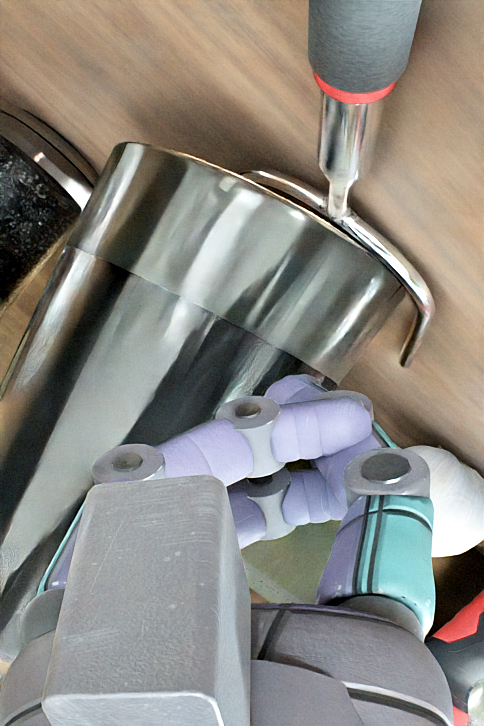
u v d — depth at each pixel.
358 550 0.132
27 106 0.373
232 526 0.098
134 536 0.088
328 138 0.172
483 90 0.146
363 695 0.101
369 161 0.184
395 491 0.145
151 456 0.150
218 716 0.072
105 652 0.075
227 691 0.077
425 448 0.395
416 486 0.146
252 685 0.096
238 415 0.158
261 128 0.226
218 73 0.213
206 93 0.229
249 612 0.102
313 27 0.132
